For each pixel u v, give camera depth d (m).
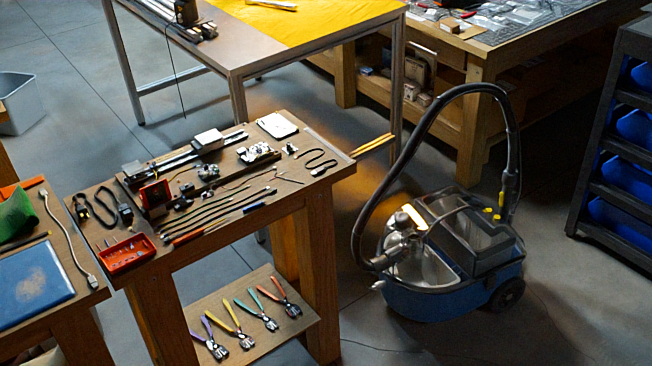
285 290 1.960
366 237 2.593
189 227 1.381
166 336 1.516
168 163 1.568
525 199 2.747
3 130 3.389
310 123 3.359
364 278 2.402
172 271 1.432
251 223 1.430
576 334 2.139
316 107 3.497
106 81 3.886
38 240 1.369
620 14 2.909
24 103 3.377
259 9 2.459
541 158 2.994
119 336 2.226
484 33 2.431
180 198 1.458
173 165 1.549
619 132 2.202
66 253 1.330
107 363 1.424
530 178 2.869
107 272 1.277
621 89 2.066
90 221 1.414
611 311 2.213
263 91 3.681
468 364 2.060
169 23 2.237
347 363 2.086
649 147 2.126
